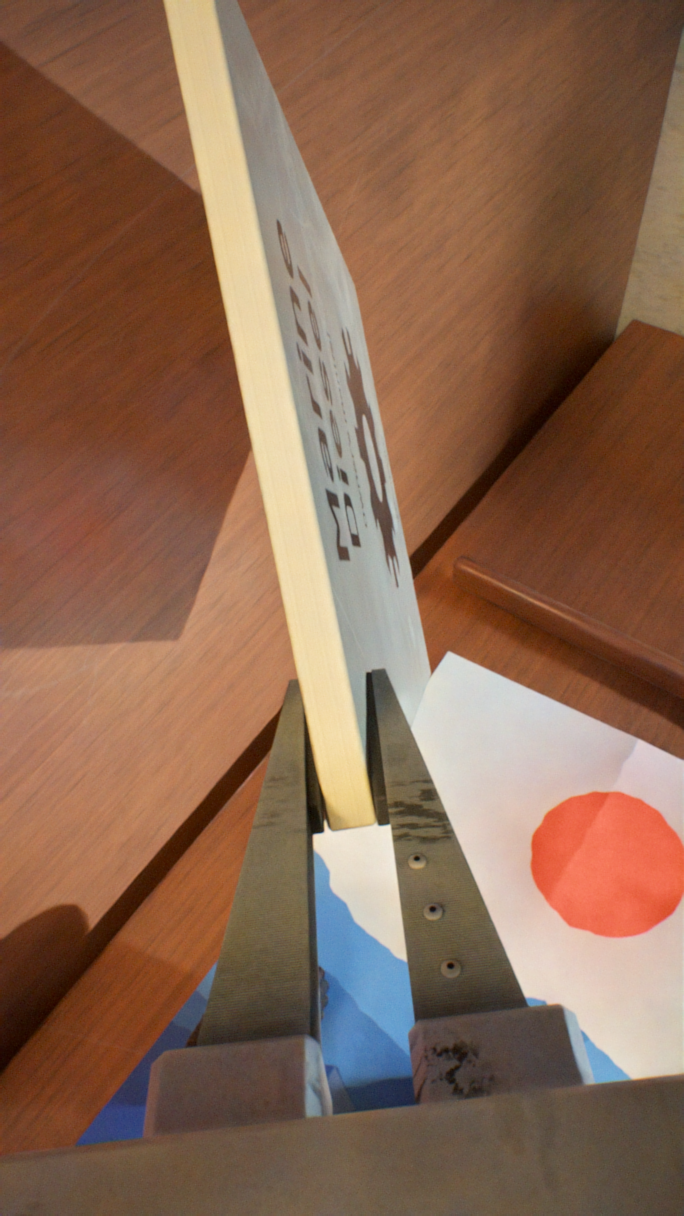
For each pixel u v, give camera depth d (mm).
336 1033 408
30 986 423
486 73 403
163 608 378
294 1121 93
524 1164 86
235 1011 119
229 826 469
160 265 294
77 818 394
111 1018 418
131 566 349
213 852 462
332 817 153
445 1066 108
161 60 261
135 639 372
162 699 408
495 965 120
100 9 239
